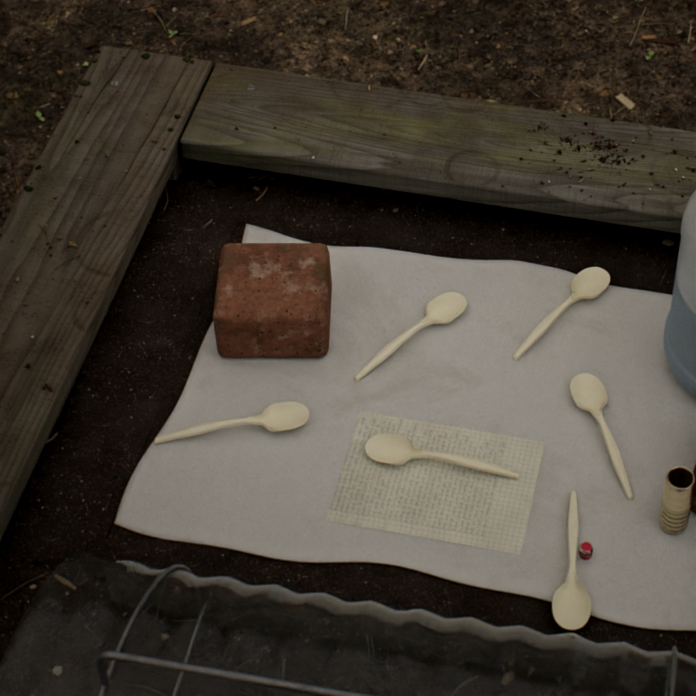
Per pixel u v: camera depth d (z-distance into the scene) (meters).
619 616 1.572
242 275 1.766
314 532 1.629
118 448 1.696
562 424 1.723
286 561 1.609
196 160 1.975
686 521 1.627
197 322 1.809
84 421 1.718
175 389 1.747
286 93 1.957
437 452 1.680
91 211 1.821
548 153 1.896
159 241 1.889
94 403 1.732
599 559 1.614
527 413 1.732
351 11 3.043
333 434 1.709
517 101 2.890
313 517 1.641
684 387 1.758
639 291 1.848
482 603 1.582
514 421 1.725
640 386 1.758
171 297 1.833
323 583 1.595
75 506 1.648
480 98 2.894
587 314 1.824
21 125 2.828
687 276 1.661
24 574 1.594
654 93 2.908
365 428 1.714
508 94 2.902
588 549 1.606
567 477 1.678
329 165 1.881
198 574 1.598
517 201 1.863
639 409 1.738
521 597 1.588
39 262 1.769
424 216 1.920
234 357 1.769
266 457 1.687
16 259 1.771
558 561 1.612
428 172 1.872
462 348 1.789
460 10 3.050
